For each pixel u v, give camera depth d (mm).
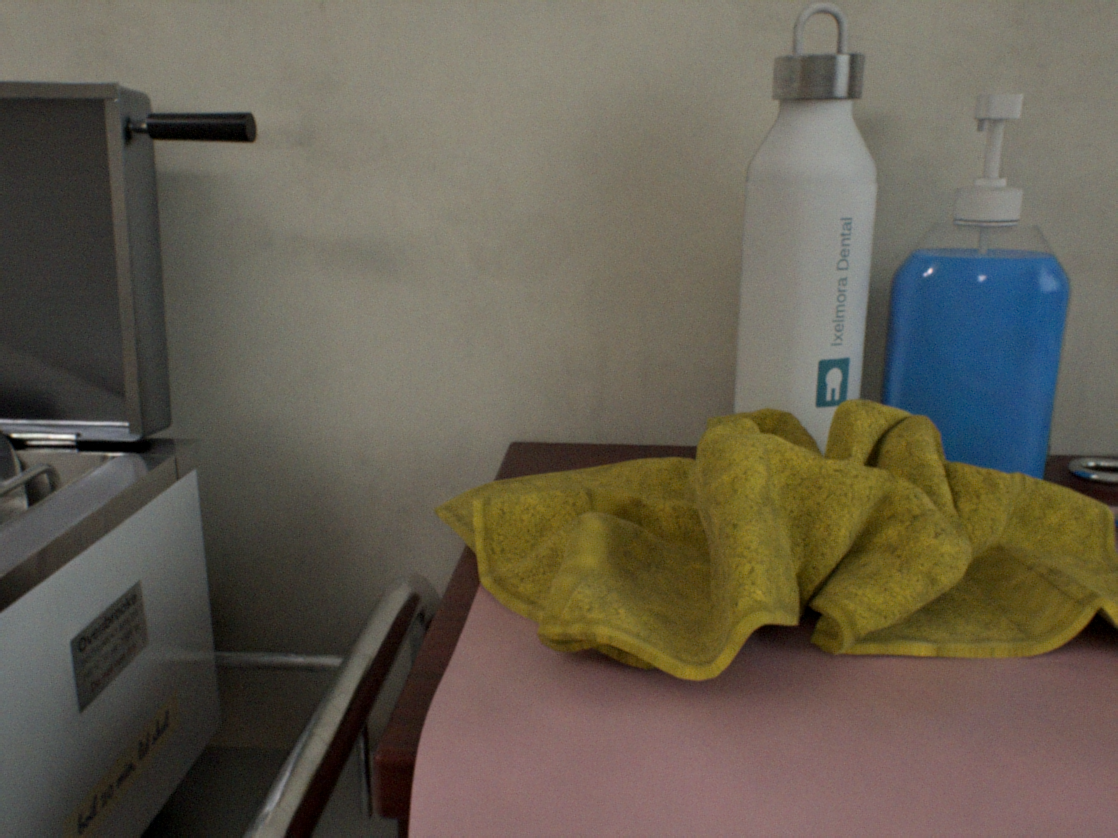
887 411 486
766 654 395
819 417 565
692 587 443
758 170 549
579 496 482
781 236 544
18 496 593
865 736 337
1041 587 426
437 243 656
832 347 555
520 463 625
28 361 642
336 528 716
